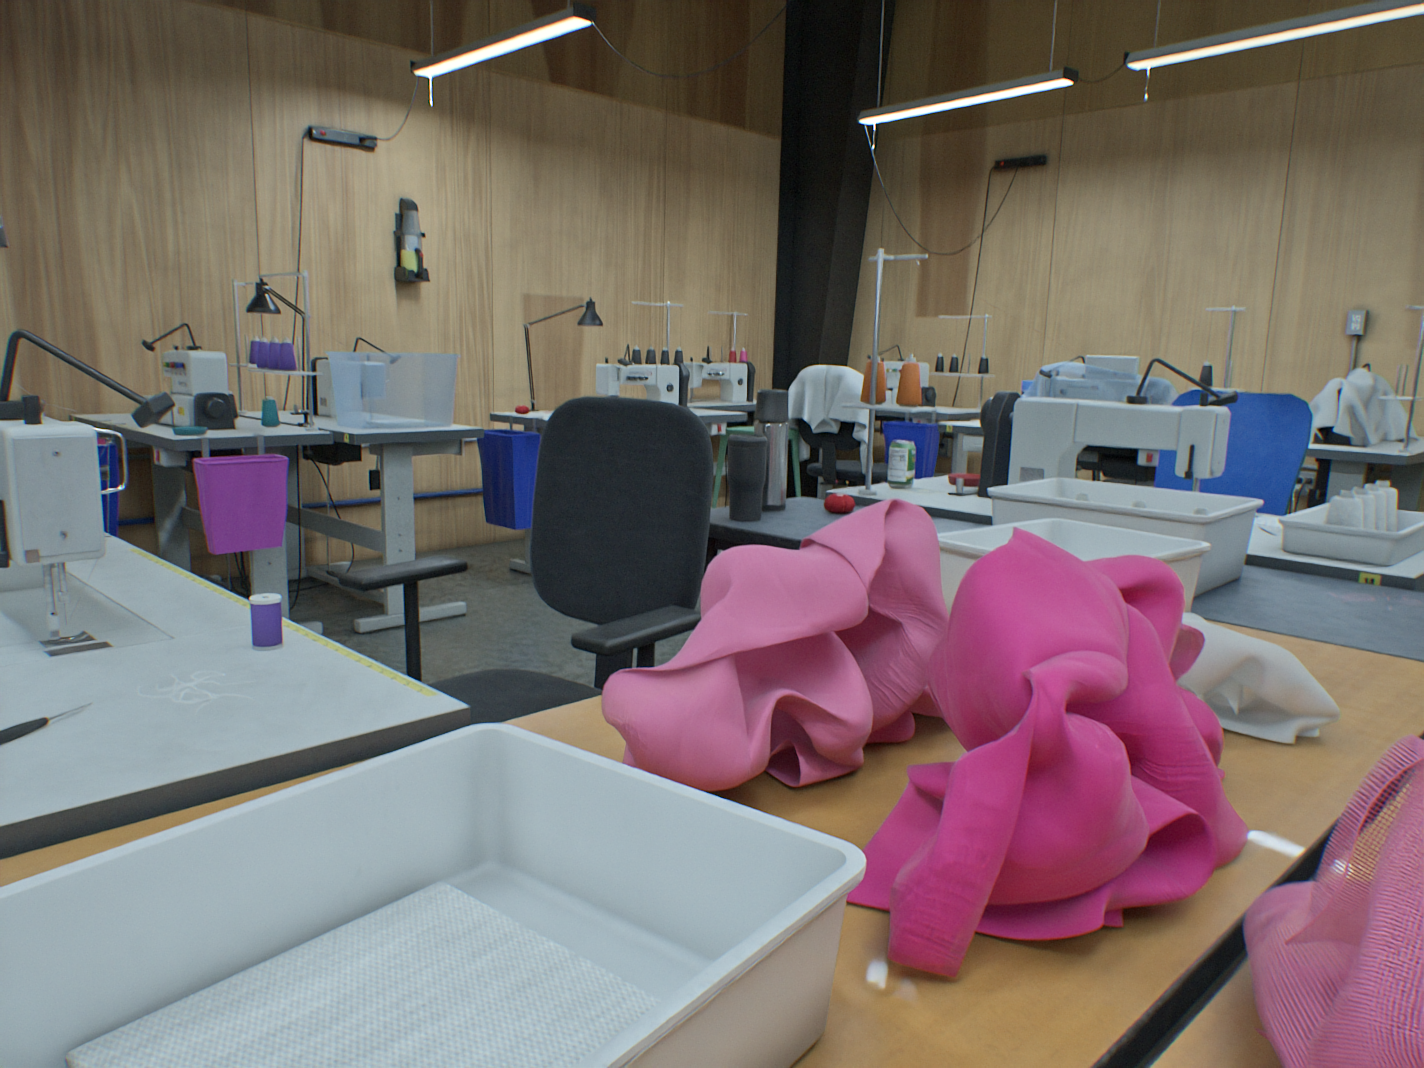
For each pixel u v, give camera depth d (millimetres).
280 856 586
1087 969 614
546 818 675
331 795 610
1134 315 5783
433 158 5160
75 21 4037
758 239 6842
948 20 6392
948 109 6458
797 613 810
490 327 5528
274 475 3466
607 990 552
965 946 589
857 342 7143
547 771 672
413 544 4012
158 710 940
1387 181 4879
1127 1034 559
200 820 556
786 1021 503
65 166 4084
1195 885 664
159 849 532
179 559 4442
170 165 4343
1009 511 1730
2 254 3983
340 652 1126
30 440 1059
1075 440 2328
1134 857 627
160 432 3541
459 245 5330
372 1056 497
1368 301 4986
